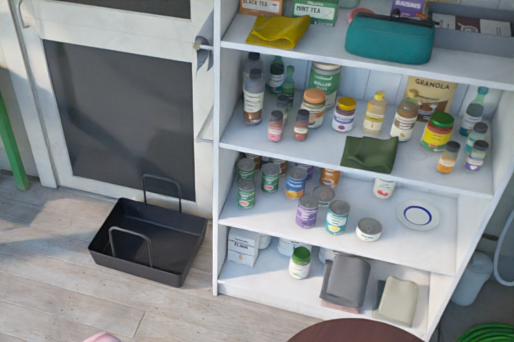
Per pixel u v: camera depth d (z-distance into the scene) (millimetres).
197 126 2494
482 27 1643
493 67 1549
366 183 2339
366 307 2373
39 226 2887
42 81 2602
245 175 2284
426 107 1946
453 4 1677
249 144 1937
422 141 1897
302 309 2468
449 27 1647
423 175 1813
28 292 2606
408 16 1655
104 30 2304
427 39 1515
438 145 1861
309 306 2438
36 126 2794
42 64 2532
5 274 2680
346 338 1573
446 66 1557
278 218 2215
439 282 2255
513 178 2183
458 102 1991
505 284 2360
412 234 2144
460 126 1936
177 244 2765
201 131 2006
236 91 2042
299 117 1876
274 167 2273
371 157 1843
